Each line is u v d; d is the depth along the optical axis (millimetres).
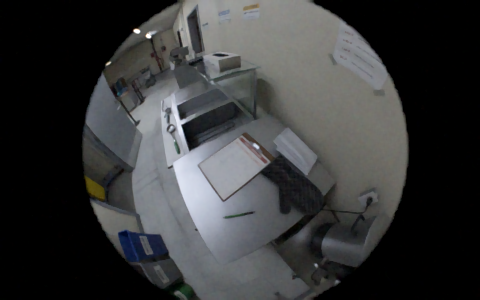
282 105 690
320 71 348
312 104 489
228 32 642
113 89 2387
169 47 4023
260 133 666
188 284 689
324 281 273
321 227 516
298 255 451
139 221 1118
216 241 382
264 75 670
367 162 317
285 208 426
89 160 783
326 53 268
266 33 420
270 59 540
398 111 113
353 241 205
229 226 419
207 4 476
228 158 583
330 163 543
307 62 372
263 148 609
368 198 299
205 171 548
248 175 534
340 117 381
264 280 802
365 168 333
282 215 435
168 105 1155
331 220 540
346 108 334
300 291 584
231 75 507
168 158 773
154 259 812
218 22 623
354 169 398
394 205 155
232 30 592
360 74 201
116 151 1194
